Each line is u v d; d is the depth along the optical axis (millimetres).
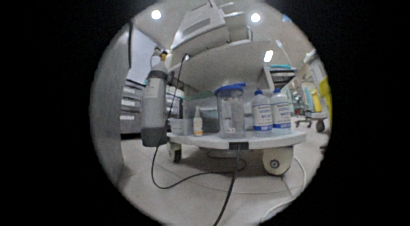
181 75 439
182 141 288
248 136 237
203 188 190
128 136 813
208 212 96
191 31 229
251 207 91
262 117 207
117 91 193
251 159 353
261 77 432
